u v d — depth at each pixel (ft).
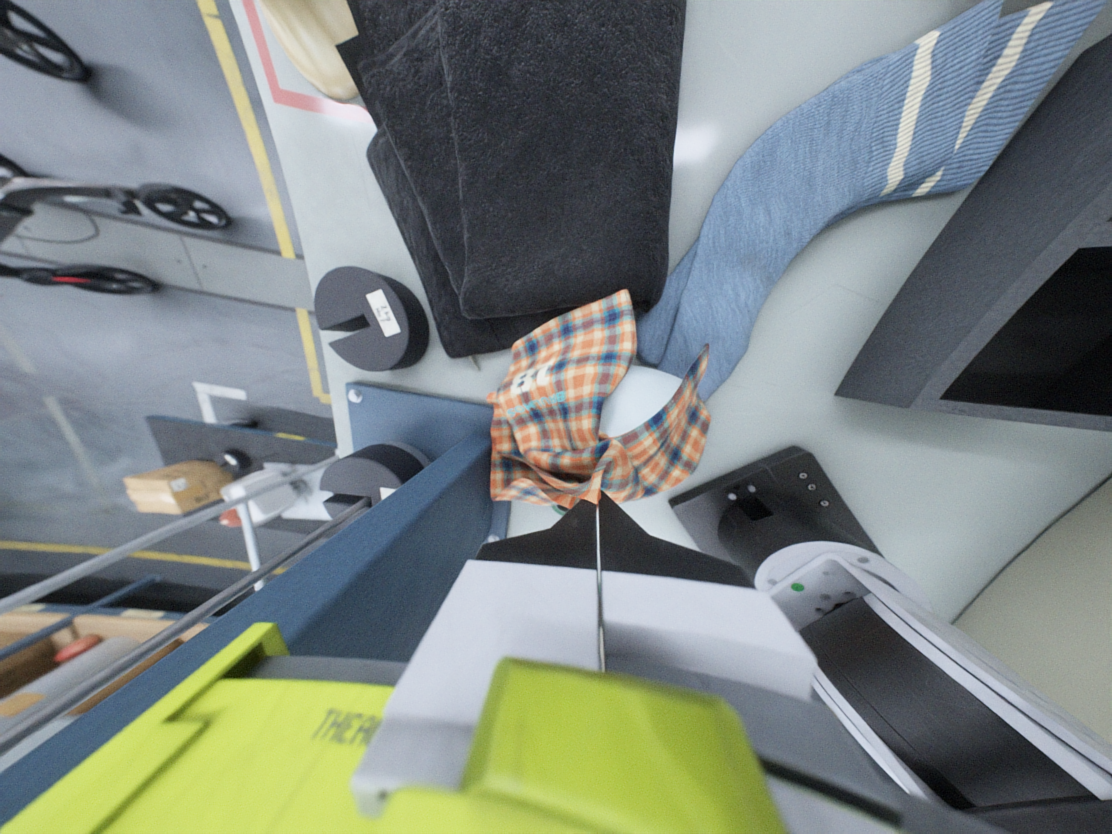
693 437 0.785
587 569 0.223
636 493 0.586
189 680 0.208
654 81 0.589
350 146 0.800
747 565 0.754
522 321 0.798
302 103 0.793
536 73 0.607
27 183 2.936
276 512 3.536
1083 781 0.386
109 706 0.286
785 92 0.638
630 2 0.565
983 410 0.616
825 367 0.769
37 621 5.462
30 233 4.084
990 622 0.872
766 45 0.626
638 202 0.623
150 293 4.115
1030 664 0.825
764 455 0.865
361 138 0.790
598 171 0.632
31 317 4.488
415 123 0.689
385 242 0.859
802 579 0.655
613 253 0.652
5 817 0.246
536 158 0.645
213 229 3.616
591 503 0.356
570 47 0.589
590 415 0.574
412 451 0.918
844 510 0.828
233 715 0.189
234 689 0.201
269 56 0.779
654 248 0.640
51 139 3.692
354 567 0.408
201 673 0.210
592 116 0.610
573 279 0.672
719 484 0.878
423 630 0.639
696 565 0.221
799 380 0.787
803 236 0.638
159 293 4.095
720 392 0.829
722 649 0.167
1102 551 0.762
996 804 0.435
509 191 0.673
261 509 3.357
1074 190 0.541
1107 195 0.521
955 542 0.859
